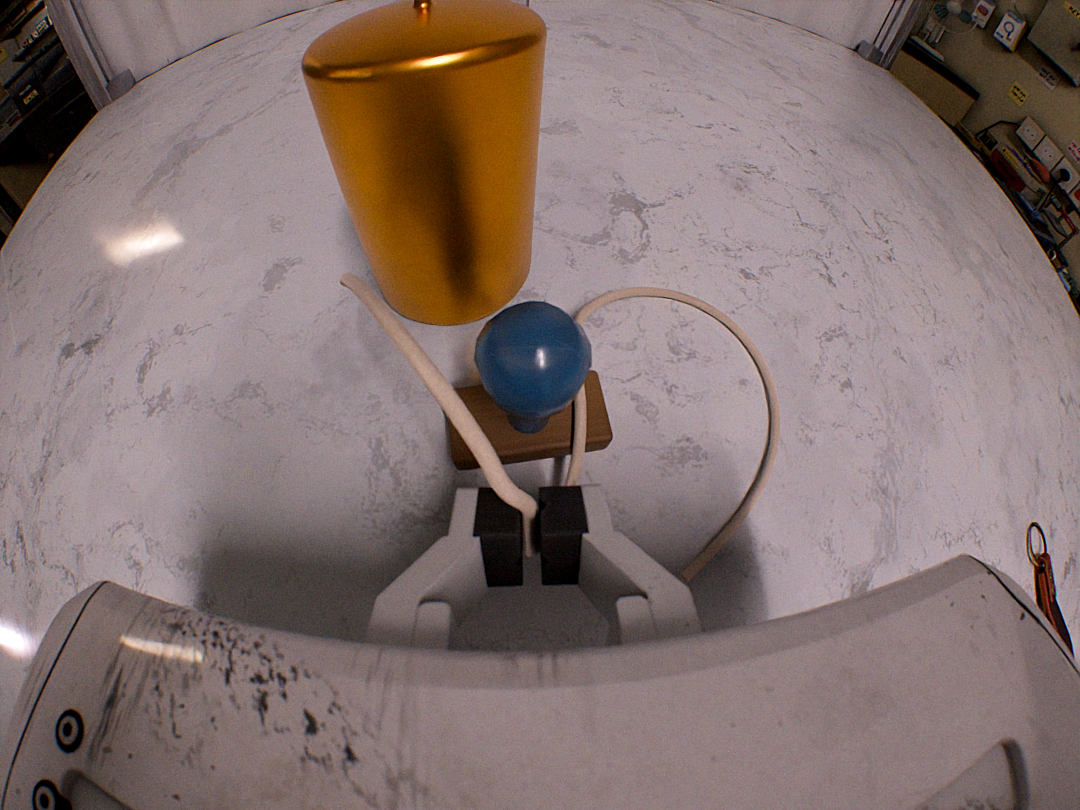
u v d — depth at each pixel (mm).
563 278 179
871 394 169
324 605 122
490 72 76
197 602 115
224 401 147
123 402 142
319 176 202
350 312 166
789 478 150
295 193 196
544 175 206
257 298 167
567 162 213
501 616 126
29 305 160
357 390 153
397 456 145
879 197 244
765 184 224
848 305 190
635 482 147
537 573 133
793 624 52
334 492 138
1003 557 136
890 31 421
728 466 151
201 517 128
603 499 91
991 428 169
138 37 267
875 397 169
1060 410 187
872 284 200
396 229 115
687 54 309
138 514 123
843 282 196
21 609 86
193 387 148
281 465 139
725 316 173
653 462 150
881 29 438
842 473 152
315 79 71
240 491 134
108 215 195
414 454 145
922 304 200
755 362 170
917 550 139
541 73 92
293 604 121
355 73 68
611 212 198
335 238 183
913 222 239
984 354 193
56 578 101
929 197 267
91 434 133
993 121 599
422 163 93
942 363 183
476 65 73
